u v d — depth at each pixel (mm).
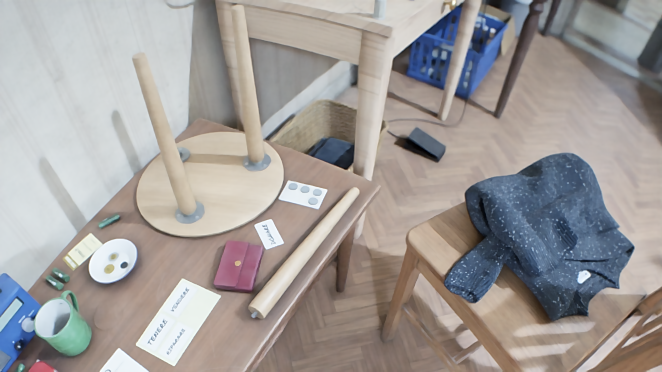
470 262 762
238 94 1034
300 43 812
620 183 1502
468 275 757
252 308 752
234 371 739
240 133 945
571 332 726
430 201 1415
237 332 765
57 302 698
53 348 758
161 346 756
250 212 845
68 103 679
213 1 809
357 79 1702
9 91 552
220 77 1015
